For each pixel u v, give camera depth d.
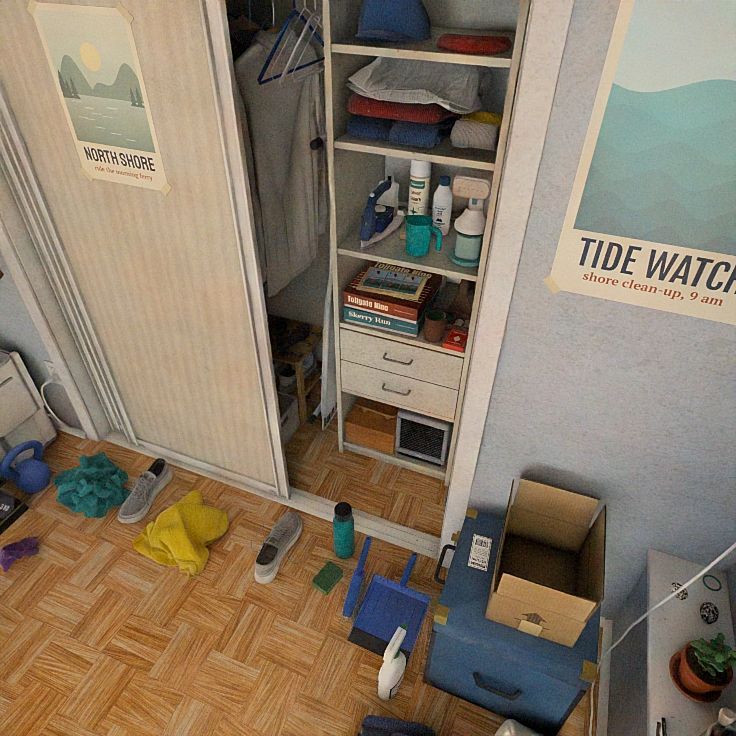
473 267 1.581
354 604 1.702
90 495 2.020
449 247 1.678
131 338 1.843
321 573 1.810
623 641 1.539
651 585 1.375
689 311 1.040
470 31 1.500
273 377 1.680
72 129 1.393
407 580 1.776
